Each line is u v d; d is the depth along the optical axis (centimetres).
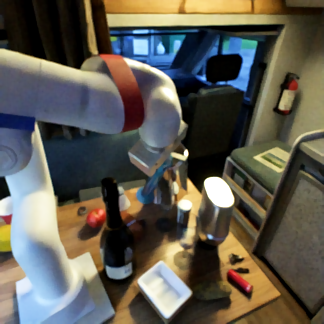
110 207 49.1
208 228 62.7
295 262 133.0
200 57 252.7
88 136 118.8
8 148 29.3
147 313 56.4
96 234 75.1
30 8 87.9
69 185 126.3
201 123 171.5
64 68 29.9
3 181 112.0
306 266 126.4
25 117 28.4
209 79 152.7
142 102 34.9
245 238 175.4
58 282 47.5
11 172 31.5
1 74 25.4
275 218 140.9
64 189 126.3
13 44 83.8
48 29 82.6
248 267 66.6
